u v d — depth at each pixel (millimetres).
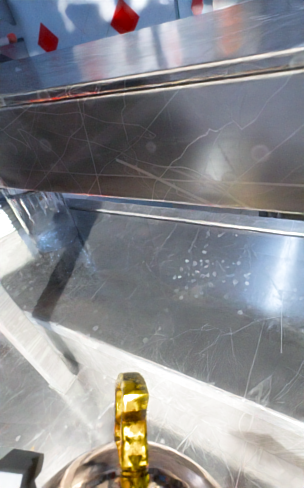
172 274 467
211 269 457
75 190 117
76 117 93
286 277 414
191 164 84
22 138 112
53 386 484
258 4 231
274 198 79
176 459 100
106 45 246
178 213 598
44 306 469
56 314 450
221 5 2454
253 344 346
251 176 78
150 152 88
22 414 466
